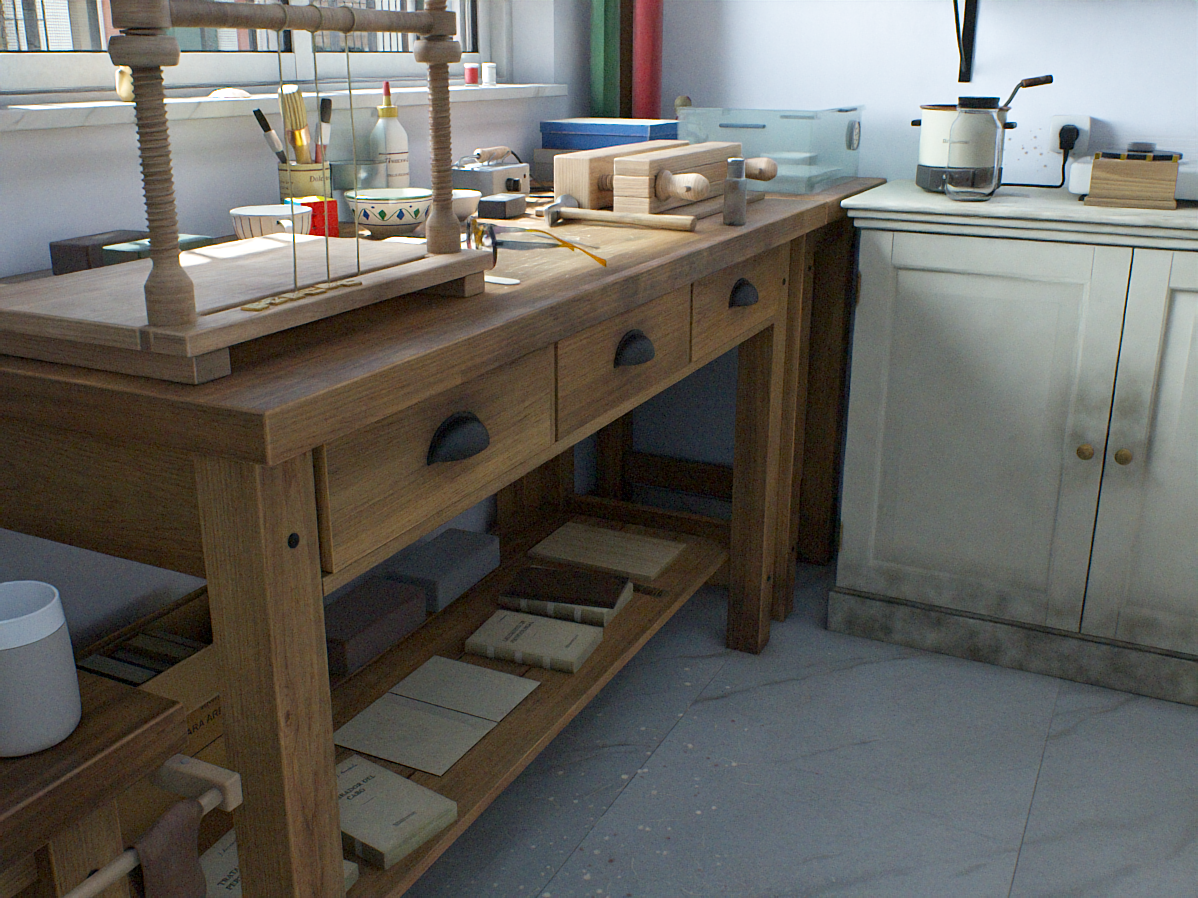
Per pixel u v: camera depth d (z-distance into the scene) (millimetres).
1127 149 2243
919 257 2163
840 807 1882
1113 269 2024
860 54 2536
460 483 1231
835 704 2182
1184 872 1729
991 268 2113
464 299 1278
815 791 1923
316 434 934
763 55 2627
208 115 1659
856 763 2000
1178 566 2113
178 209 1667
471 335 1123
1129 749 2039
